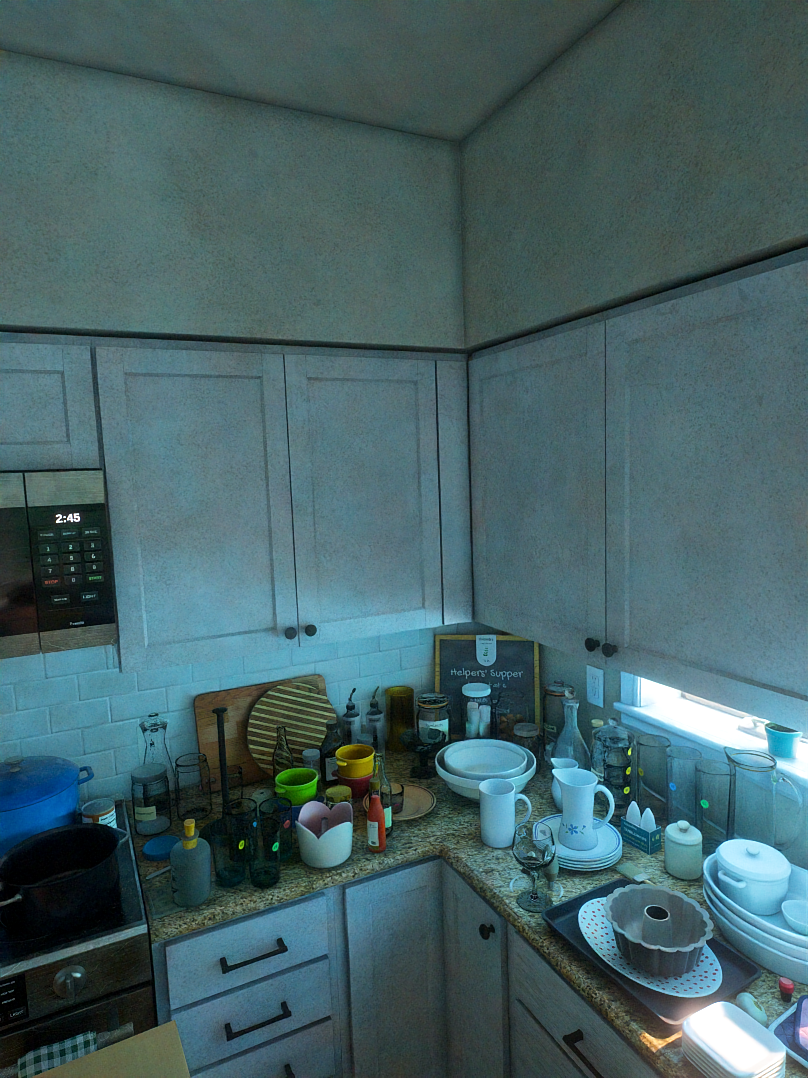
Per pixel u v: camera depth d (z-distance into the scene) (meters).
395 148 1.802
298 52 1.453
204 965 1.463
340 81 1.567
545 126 1.559
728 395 1.221
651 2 1.269
